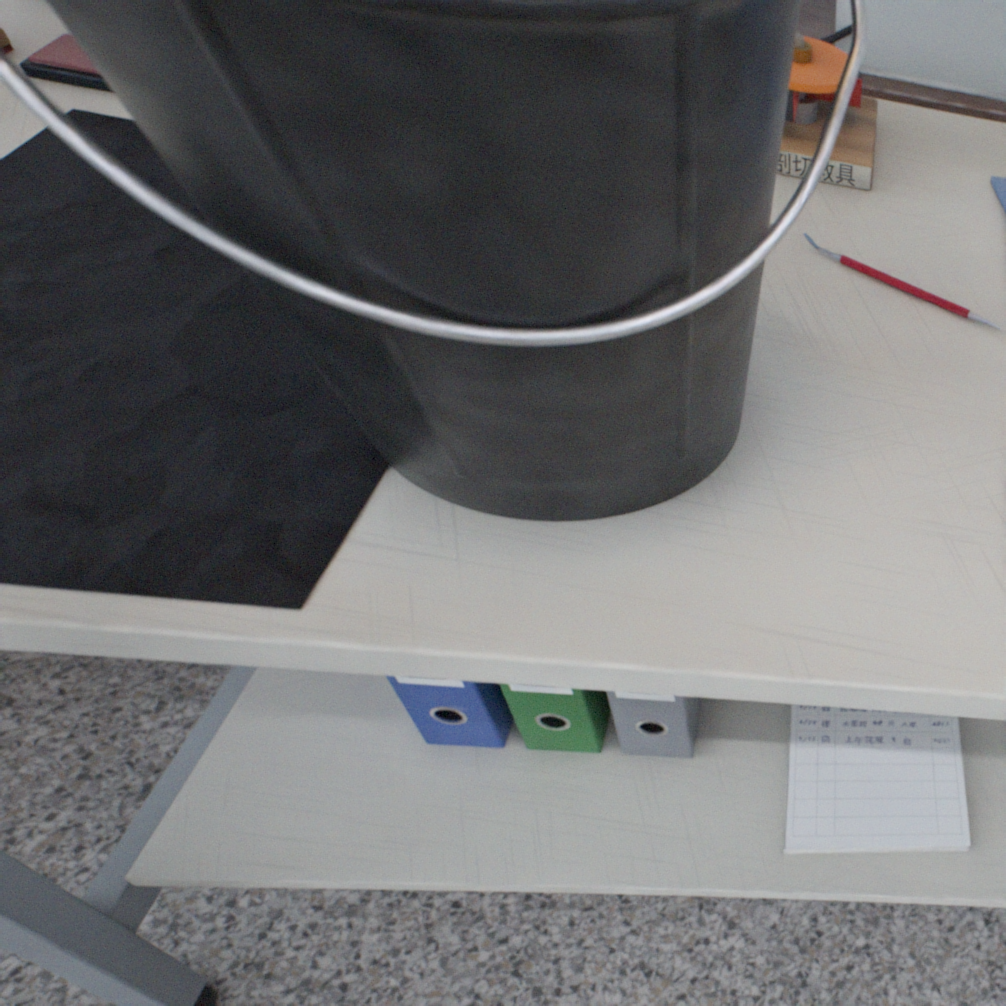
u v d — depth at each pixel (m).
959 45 0.969
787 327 0.652
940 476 0.580
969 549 0.543
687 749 1.000
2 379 0.494
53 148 0.622
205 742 0.960
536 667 0.447
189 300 0.556
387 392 0.422
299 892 1.077
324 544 0.463
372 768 0.951
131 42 0.302
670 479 0.510
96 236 0.576
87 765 1.132
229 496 0.472
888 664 0.477
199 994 0.992
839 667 0.470
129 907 0.872
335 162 0.320
